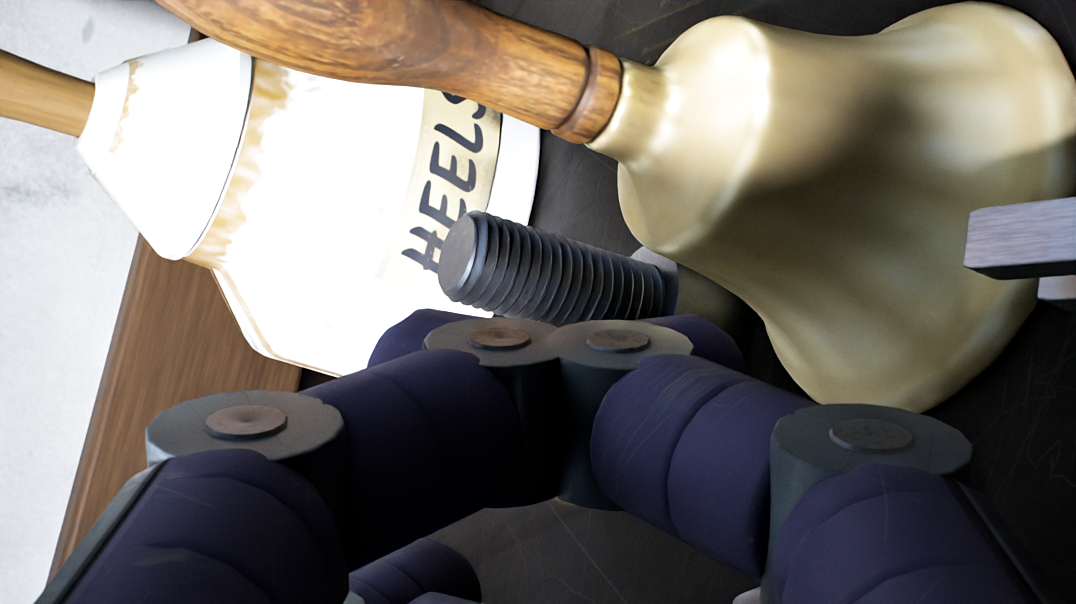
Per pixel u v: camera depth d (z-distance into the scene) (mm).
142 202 435
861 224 259
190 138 424
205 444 160
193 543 137
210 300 564
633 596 342
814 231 259
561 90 252
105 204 569
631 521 351
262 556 140
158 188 429
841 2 333
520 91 250
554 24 464
